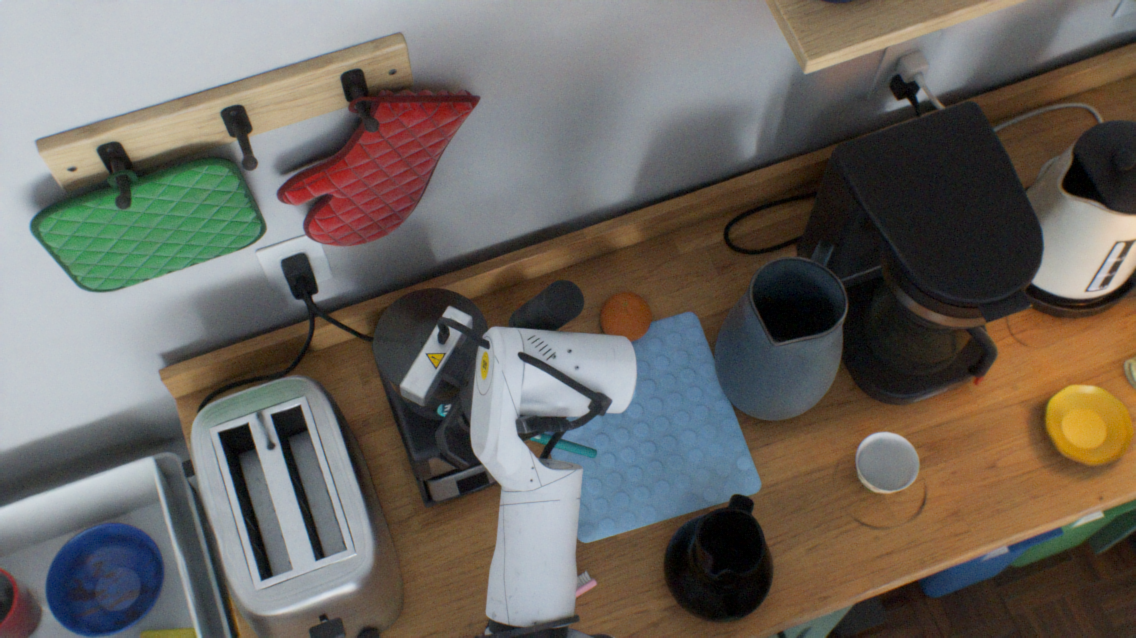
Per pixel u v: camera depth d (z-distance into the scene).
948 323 1.463
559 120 1.496
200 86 1.226
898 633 2.447
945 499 1.620
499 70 1.370
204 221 1.346
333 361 1.694
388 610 1.499
